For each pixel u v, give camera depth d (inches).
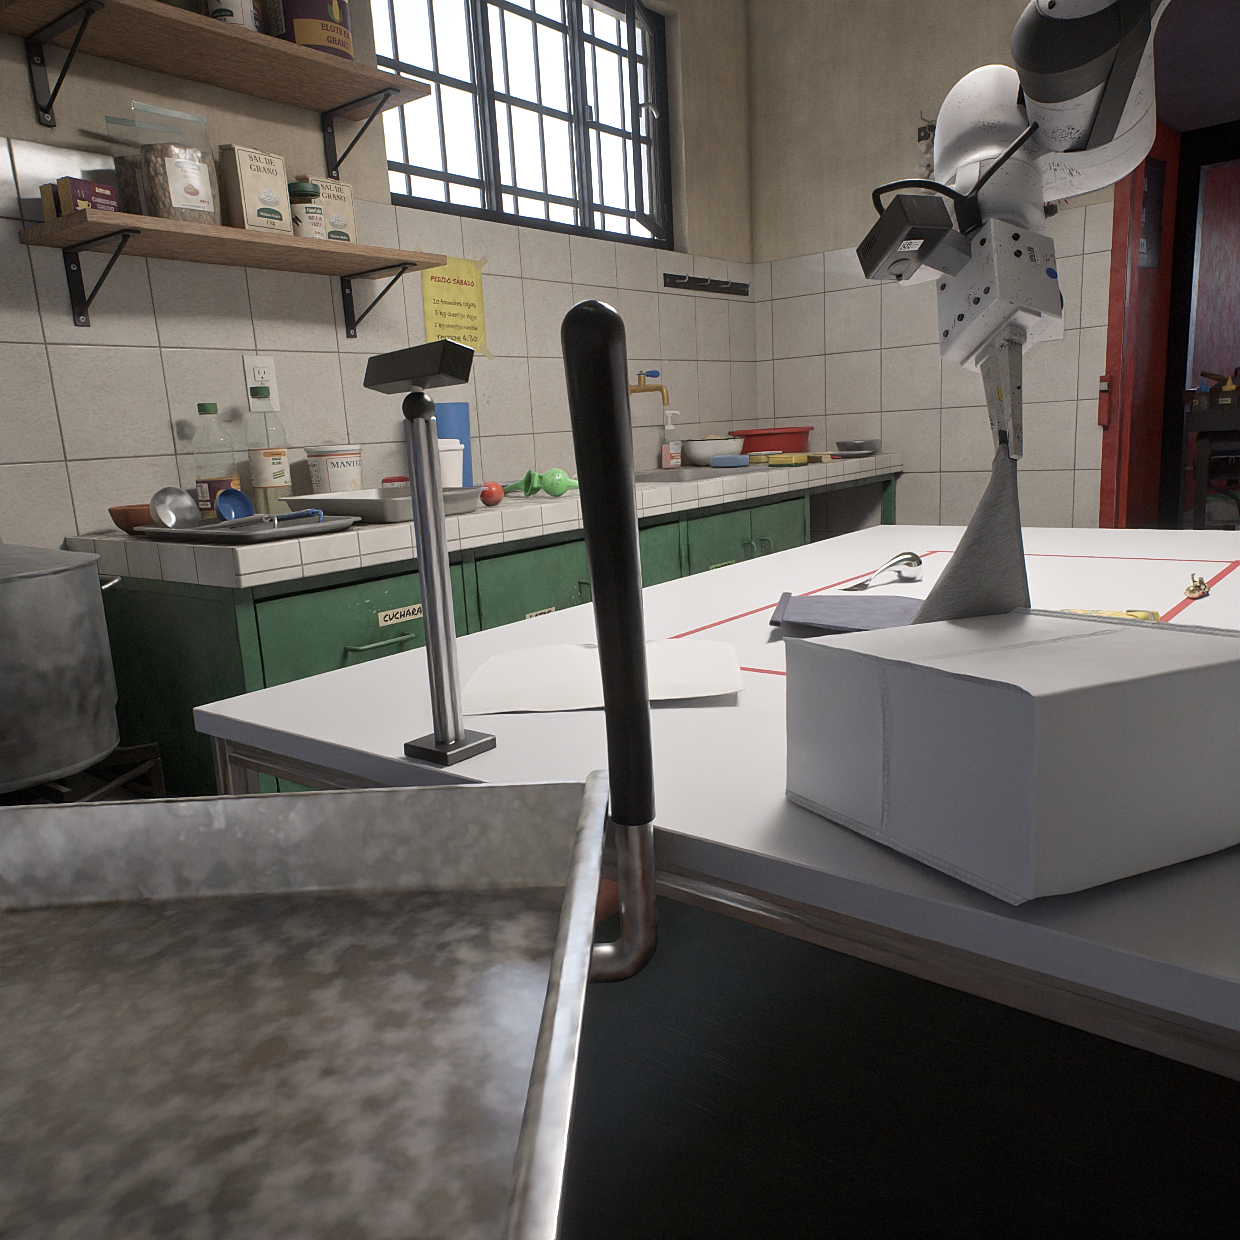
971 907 22.77
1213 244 305.37
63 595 52.93
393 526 67.01
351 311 88.84
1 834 29.66
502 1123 19.52
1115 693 22.03
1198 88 233.59
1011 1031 51.55
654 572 91.81
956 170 34.93
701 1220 40.65
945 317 34.32
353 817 29.23
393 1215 17.46
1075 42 30.93
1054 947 21.66
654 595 65.43
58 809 29.46
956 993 55.02
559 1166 13.41
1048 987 22.63
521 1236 12.33
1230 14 189.28
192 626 64.33
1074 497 119.28
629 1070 50.01
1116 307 113.02
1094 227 112.98
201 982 25.28
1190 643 26.27
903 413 130.22
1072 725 21.57
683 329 128.05
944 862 23.92
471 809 29.07
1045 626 30.29
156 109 68.69
